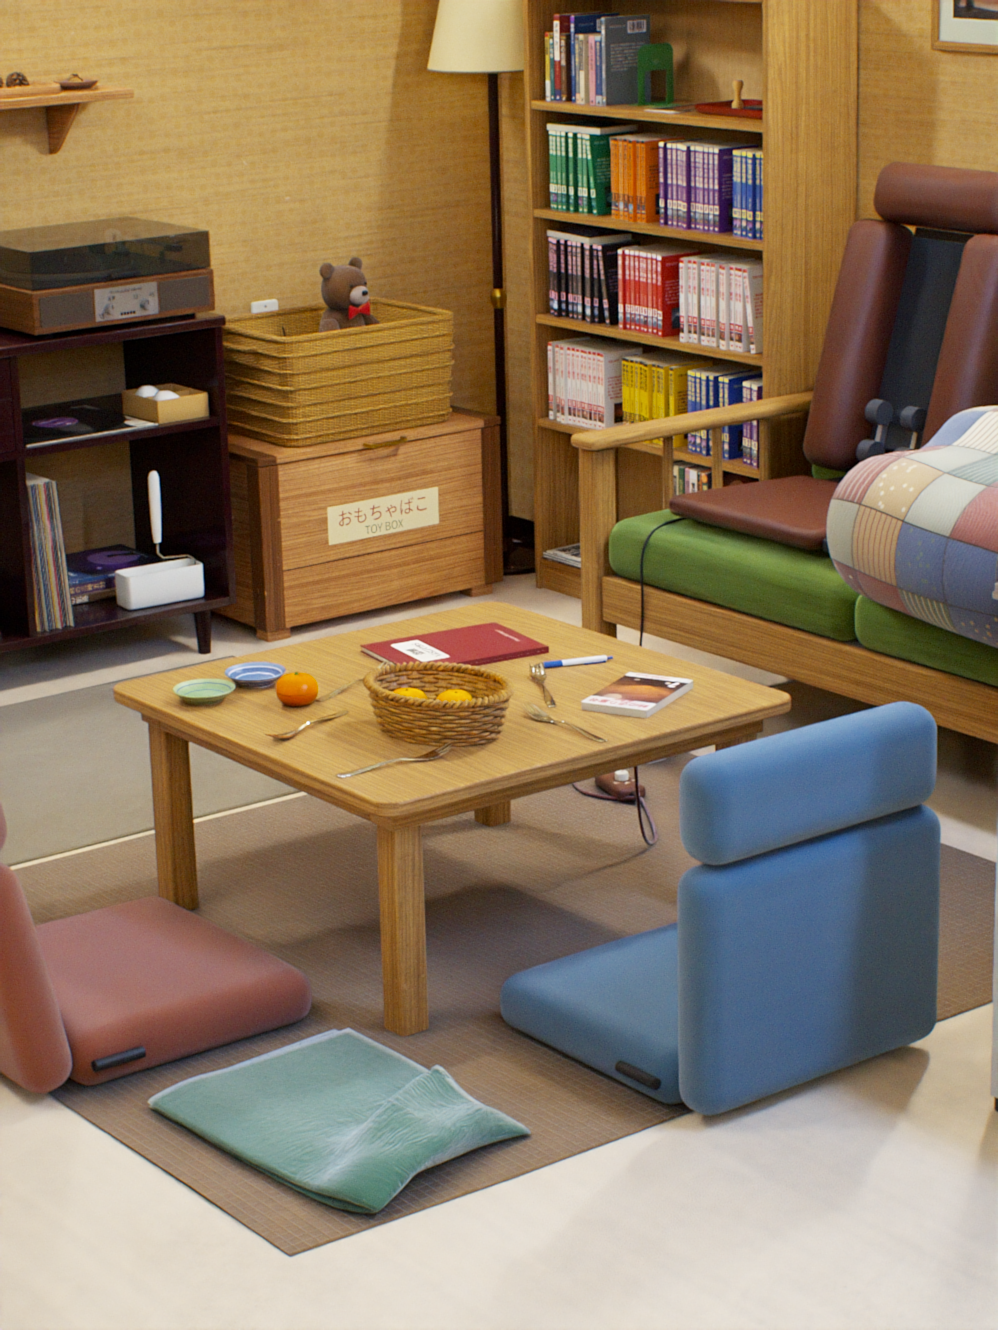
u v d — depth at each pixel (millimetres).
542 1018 4217
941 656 5001
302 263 6705
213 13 6422
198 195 6499
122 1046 4149
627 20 6279
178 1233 3729
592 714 4520
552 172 6474
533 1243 3679
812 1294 3533
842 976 4047
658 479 6726
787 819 3911
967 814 5194
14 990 4022
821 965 4017
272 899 4864
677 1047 4030
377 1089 4064
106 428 6056
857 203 6048
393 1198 3800
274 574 6336
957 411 5458
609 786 5320
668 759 5526
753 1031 3962
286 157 6617
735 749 3892
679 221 6160
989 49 5642
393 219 6833
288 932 4718
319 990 4481
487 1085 4131
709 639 5497
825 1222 3713
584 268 6463
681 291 6180
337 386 6358
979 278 5436
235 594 6287
